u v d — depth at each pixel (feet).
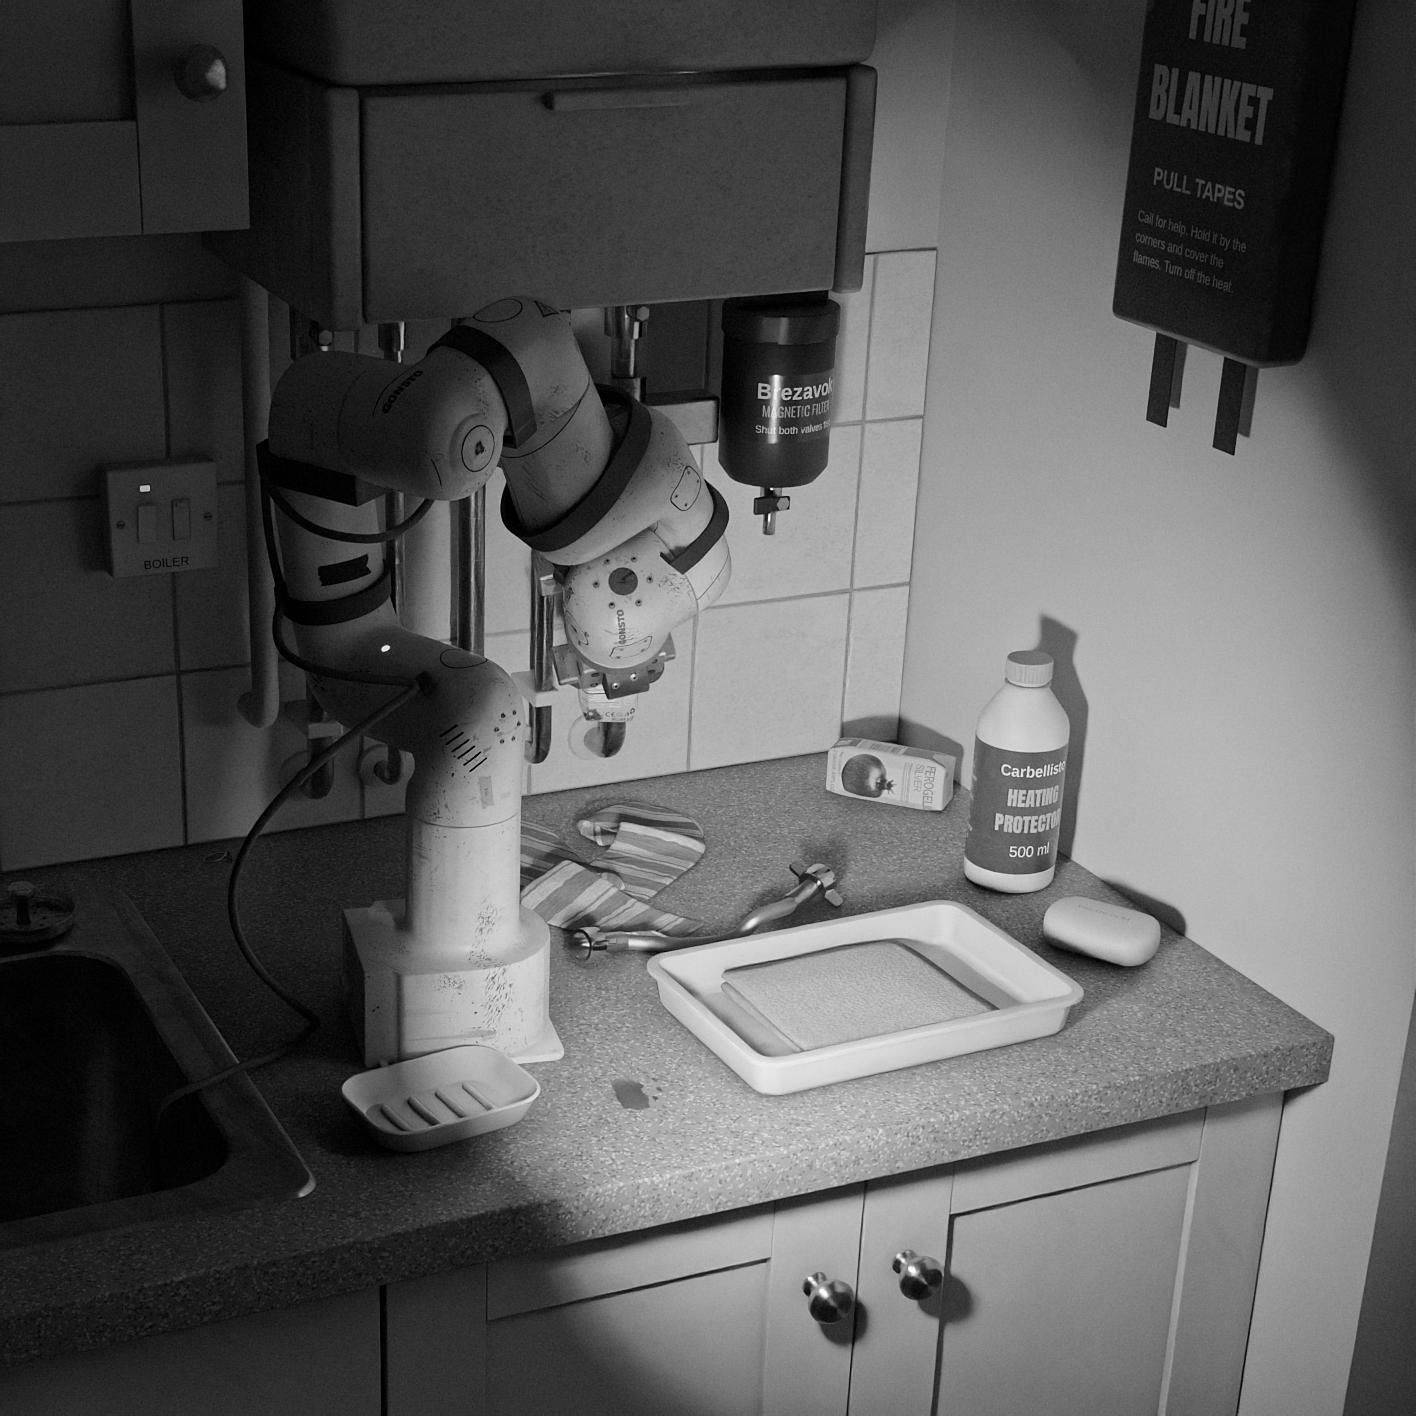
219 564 6.705
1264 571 6.188
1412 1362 6.432
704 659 7.497
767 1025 6.141
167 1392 5.429
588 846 7.133
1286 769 6.222
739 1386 6.098
